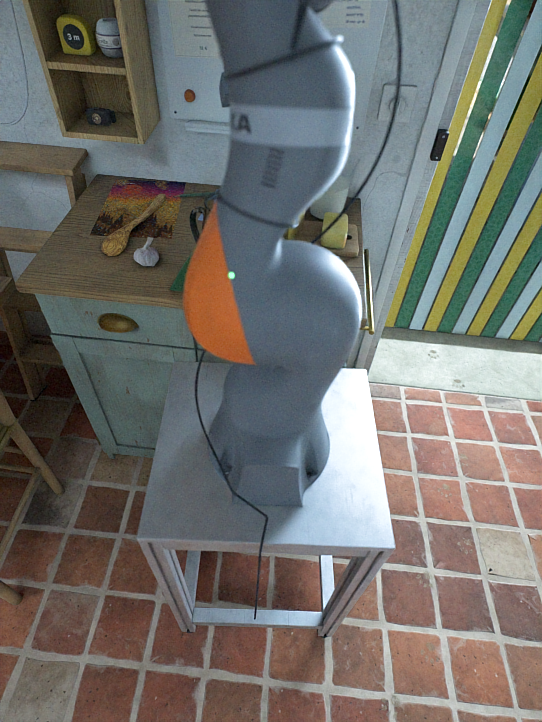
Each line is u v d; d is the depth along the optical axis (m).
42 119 1.280
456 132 1.486
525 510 1.628
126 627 1.338
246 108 0.457
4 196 1.481
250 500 0.788
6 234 1.431
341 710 1.230
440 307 2.034
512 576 1.477
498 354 2.135
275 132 0.453
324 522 0.791
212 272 0.538
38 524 1.527
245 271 0.526
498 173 1.569
